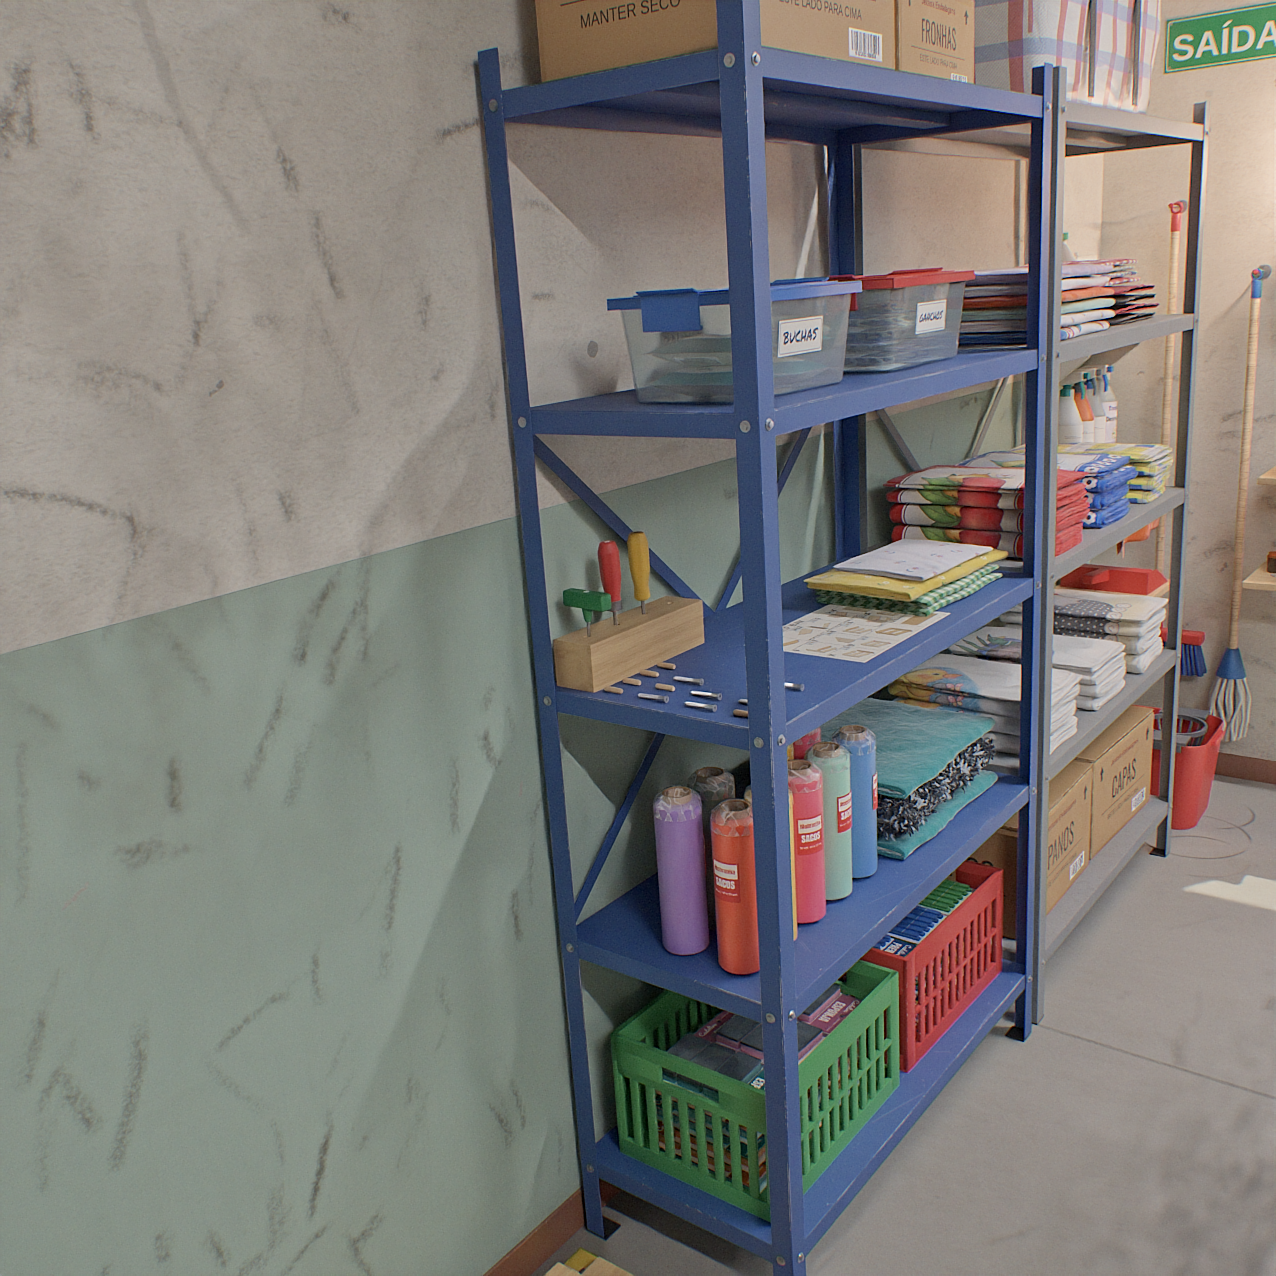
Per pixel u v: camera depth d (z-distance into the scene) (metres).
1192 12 3.237
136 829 1.365
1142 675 2.918
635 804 2.086
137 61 1.265
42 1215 1.331
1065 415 3.221
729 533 2.213
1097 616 2.919
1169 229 3.401
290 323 1.445
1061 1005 2.619
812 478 2.417
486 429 1.712
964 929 2.328
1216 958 2.751
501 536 1.760
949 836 2.174
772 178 2.188
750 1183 1.878
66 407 1.250
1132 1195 2.082
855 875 2.032
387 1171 1.730
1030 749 2.338
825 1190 1.929
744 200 1.415
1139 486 2.810
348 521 1.544
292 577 1.488
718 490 2.170
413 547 1.633
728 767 2.301
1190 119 3.302
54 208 1.217
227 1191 1.519
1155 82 3.330
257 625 1.458
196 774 1.417
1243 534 3.414
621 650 1.827
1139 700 3.785
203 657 1.406
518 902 1.881
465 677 1.737
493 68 1.584
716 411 1.524
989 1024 2.343
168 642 1.369
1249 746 3.622
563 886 1.902
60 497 1.256
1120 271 2.782
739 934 1.761
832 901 1.980
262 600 1.459
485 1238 1.912
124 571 1.319
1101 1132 2.236
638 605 2.029
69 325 1.242
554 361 1.804
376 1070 1.691
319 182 1.453
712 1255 2.017
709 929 1.921
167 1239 1.459
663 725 1.697
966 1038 2.280
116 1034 1.376
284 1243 1.599
